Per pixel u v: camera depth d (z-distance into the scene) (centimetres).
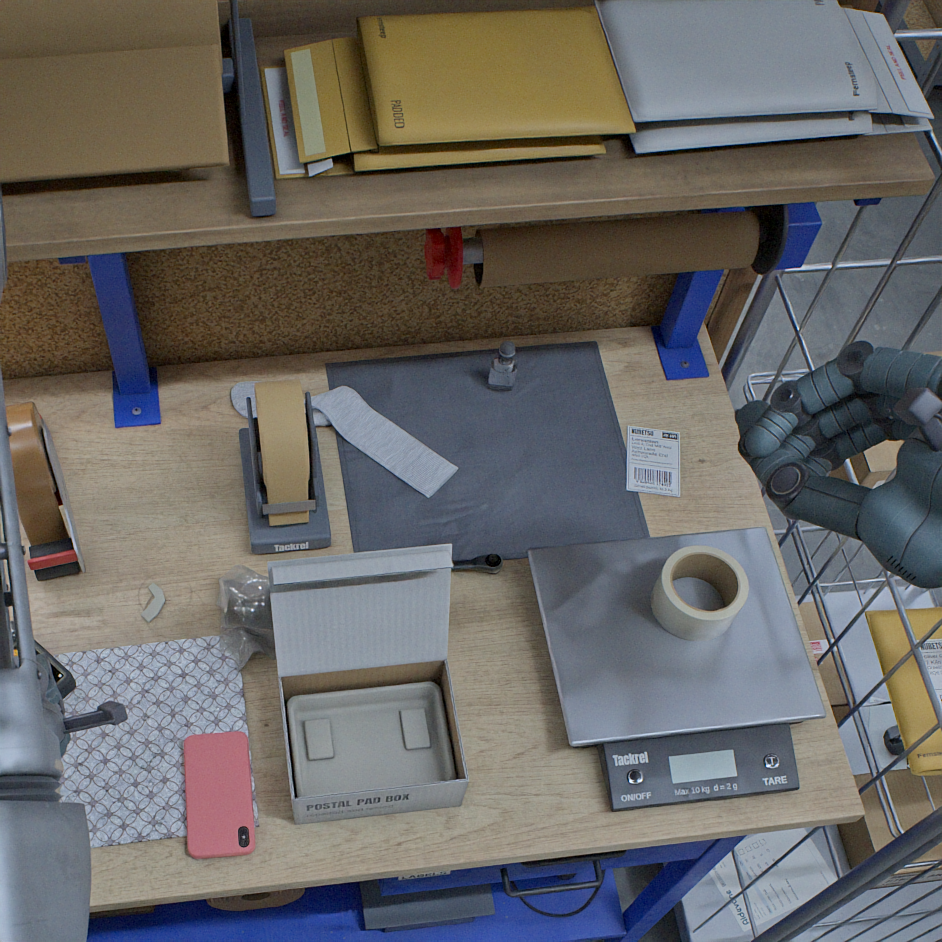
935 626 113.2
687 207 96.3
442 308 143.0
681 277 139.8
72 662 127.5
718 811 122.4
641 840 120.9
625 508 137.8
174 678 127.0
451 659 129.1
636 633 125.5
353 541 135.1
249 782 121.1
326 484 138.5
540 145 94.7
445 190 94.5
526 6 102.5
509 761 124.2
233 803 120.1
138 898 117.2
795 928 153.1
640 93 94.3
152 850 119.3
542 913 192.6
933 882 197.2
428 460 139.1
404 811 121.0
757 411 89.7
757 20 97.5
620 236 113.0
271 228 93.0
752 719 121.5
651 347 148.4
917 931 193.6
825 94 94.5
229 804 120.1
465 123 91.8
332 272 135.4
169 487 137.8
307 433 122.6
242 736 123.2
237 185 94.2
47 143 87.8
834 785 123.9
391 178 94.9
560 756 124.6
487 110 92.2
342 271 135.4
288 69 97.7
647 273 116.4
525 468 139.9
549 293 143.0
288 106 97.9
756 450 85.3
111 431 141.0
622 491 138.8
